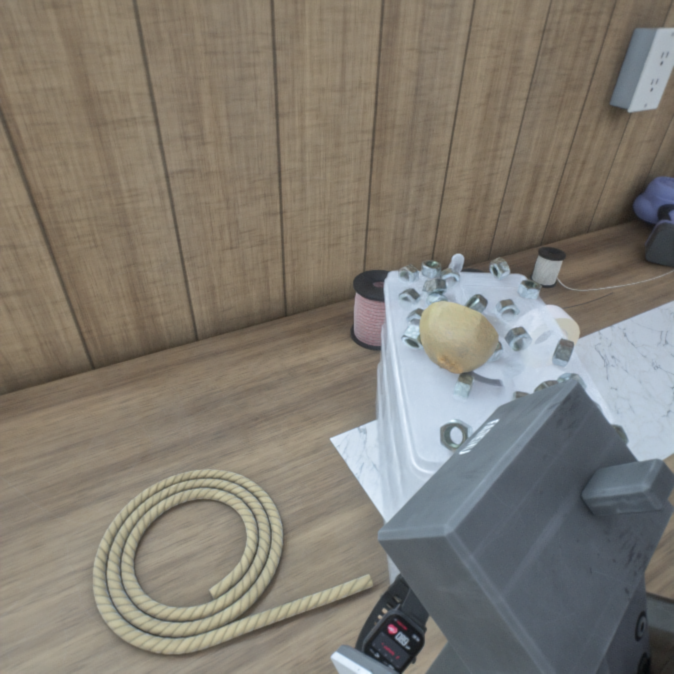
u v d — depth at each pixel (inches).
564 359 14.34
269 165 24.18
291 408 22.95
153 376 24.45
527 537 4.33
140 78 19.56
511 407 5.98
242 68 21.17
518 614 4.00
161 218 23.03
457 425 11.71
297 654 14.77
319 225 27.55
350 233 28.92
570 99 31.61
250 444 21.17
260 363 25.48
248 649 14.84
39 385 23.71
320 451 20.97
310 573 16.75
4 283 21.27
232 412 22.64
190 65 20.16
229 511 18.55
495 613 4.05
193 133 21.65
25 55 17.49
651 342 27.86
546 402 5.27
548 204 36.39
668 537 18.20
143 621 15.03
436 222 31.83
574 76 30.69
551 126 32.11
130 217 22.32
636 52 31.15
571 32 28.69
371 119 25.50
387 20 23.07
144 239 23.18
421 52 24.80
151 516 17.92
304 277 29.06
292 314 30.18
